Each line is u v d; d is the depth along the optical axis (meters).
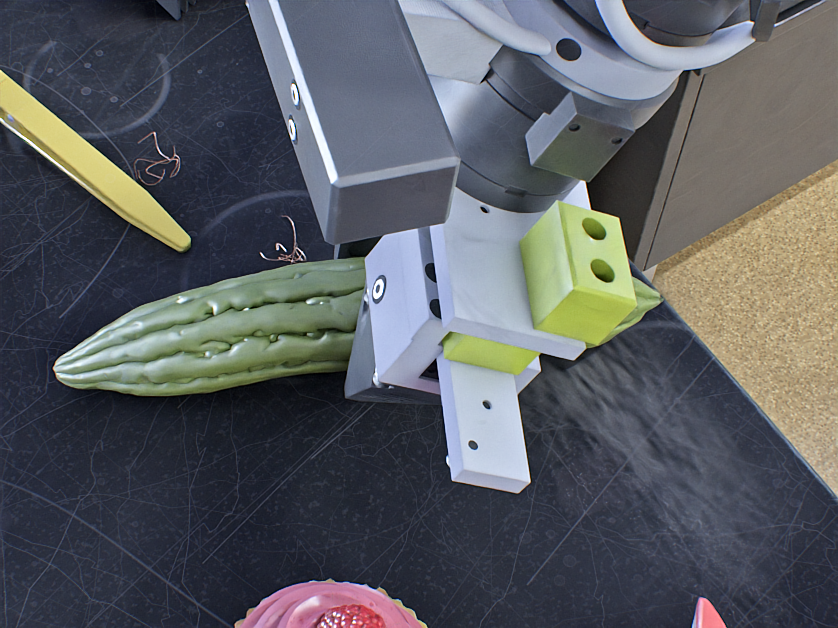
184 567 0.546
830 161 1.606
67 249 0.606
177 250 0.608
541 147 0.463
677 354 0.600
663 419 0.586
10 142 0.629
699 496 0.571
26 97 0.626
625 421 0.585
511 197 0.490
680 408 0.589
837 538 0.566
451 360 0.480
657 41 0.445
